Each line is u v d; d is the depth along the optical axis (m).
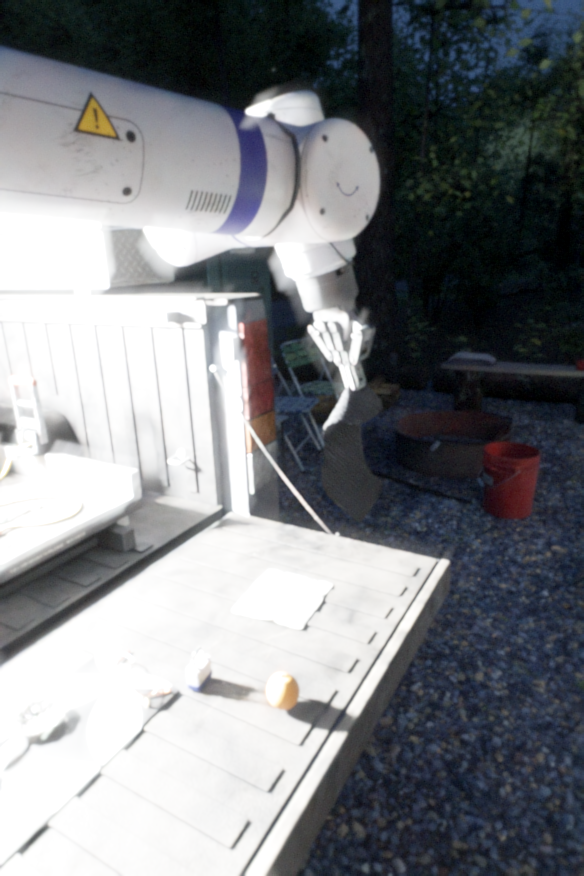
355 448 0.848
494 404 5.564
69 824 0.689
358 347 0.747
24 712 0.844
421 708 1.921
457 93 11.047
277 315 14.602
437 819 1.552
